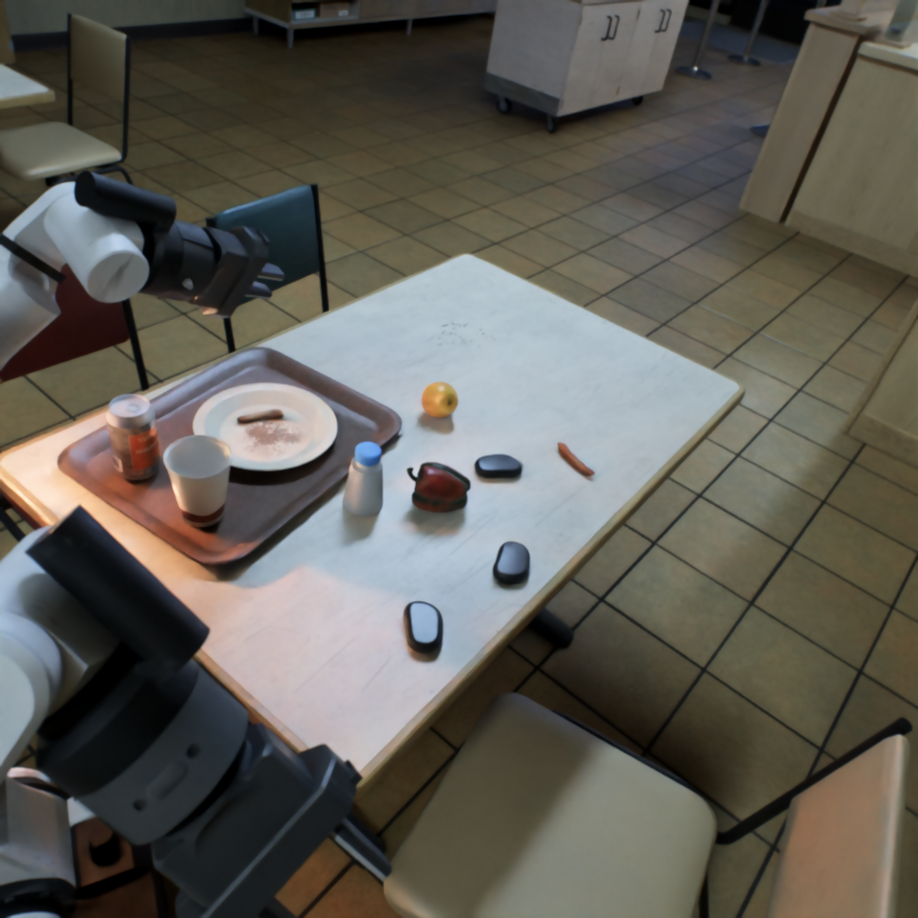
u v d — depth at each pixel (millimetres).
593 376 1575
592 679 1913
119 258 753
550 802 1194
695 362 1676
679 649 2022
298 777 443
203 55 5540
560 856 1134
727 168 5204
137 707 389
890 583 2324
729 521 2440
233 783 423
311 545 1121
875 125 4026
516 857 1124
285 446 1269
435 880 1081
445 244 3697
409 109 5232
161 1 5568
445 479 1167
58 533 374
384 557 1123
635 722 1837
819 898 872
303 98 5098
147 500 1140
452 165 4532
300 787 441
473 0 7182
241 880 427
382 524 1173
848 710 1948
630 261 3841
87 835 1283
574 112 5727
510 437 1382
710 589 2203
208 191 3786
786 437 2843
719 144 5613
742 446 2762
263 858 432
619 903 1094
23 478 1144
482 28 7520
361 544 1136
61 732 389
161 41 5657
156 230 813
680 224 4312
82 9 5194
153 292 848
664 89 6649
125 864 1258
